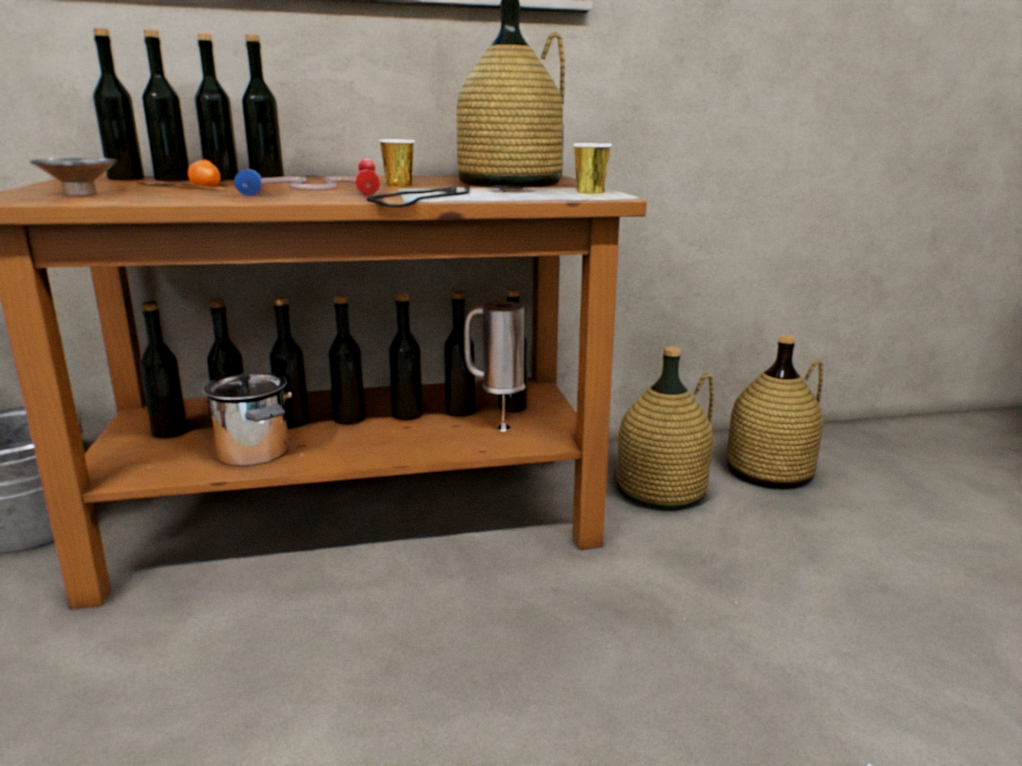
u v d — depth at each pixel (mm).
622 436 1948
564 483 2063
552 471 2131
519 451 1666
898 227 2333
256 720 1254
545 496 1992
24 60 1700
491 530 1826
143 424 1780
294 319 2014
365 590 1592
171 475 1536
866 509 1954
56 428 1401
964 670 1394
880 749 1217
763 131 2136
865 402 2522
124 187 1533
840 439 2374
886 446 2329
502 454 1650
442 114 1929
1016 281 2497
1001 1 2169
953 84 2219
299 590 1590
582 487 1696
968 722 1276
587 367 1602
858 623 1515
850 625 1509
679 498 1908
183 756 1185
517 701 1300
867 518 1910
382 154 1644
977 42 2193
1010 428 2480
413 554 1723
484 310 1669
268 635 1454
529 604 1554
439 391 2016
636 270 2186
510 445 1695
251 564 1678
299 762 1175
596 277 1540
